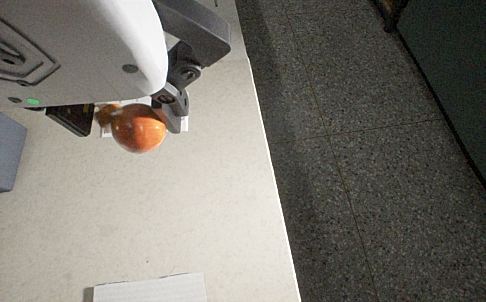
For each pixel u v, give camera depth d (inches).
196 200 16.05
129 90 4.29
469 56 44.30
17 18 2.80
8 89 4.03
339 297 40.63
